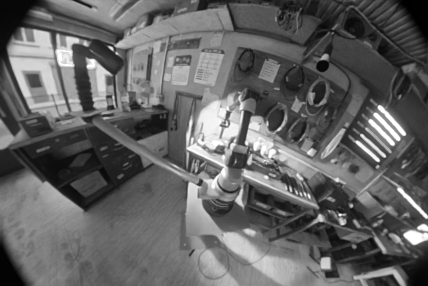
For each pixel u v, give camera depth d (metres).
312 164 0.820
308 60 0.466
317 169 0.797
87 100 0.098
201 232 0.318
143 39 0.752
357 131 0.464
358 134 0.466
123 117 0.681
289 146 0.849
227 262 0.611
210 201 0.384
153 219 0.776
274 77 0.645
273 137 0.883
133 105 0.883
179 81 0.997
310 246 0.753
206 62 0.797
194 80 0.933
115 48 0.858
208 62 0.791
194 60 0.822
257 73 0.684
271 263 0.615
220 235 0.842
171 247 0.616
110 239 0.431
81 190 0.459
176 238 0.703
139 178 1.118
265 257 0.675
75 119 0.372
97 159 0.615
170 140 1.507
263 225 0.873
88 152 0.612
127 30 0.615
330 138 0.639
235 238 0.844
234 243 0.792
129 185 0.966
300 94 0.616
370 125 0.372
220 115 0.998
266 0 0.235
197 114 1.115
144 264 0.412
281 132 0.793
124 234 0.529
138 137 1.009
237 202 0.499
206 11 0.372
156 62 0.968
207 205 0.398
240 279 0.482
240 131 0.319
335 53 0.296
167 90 1.115
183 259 0.558
